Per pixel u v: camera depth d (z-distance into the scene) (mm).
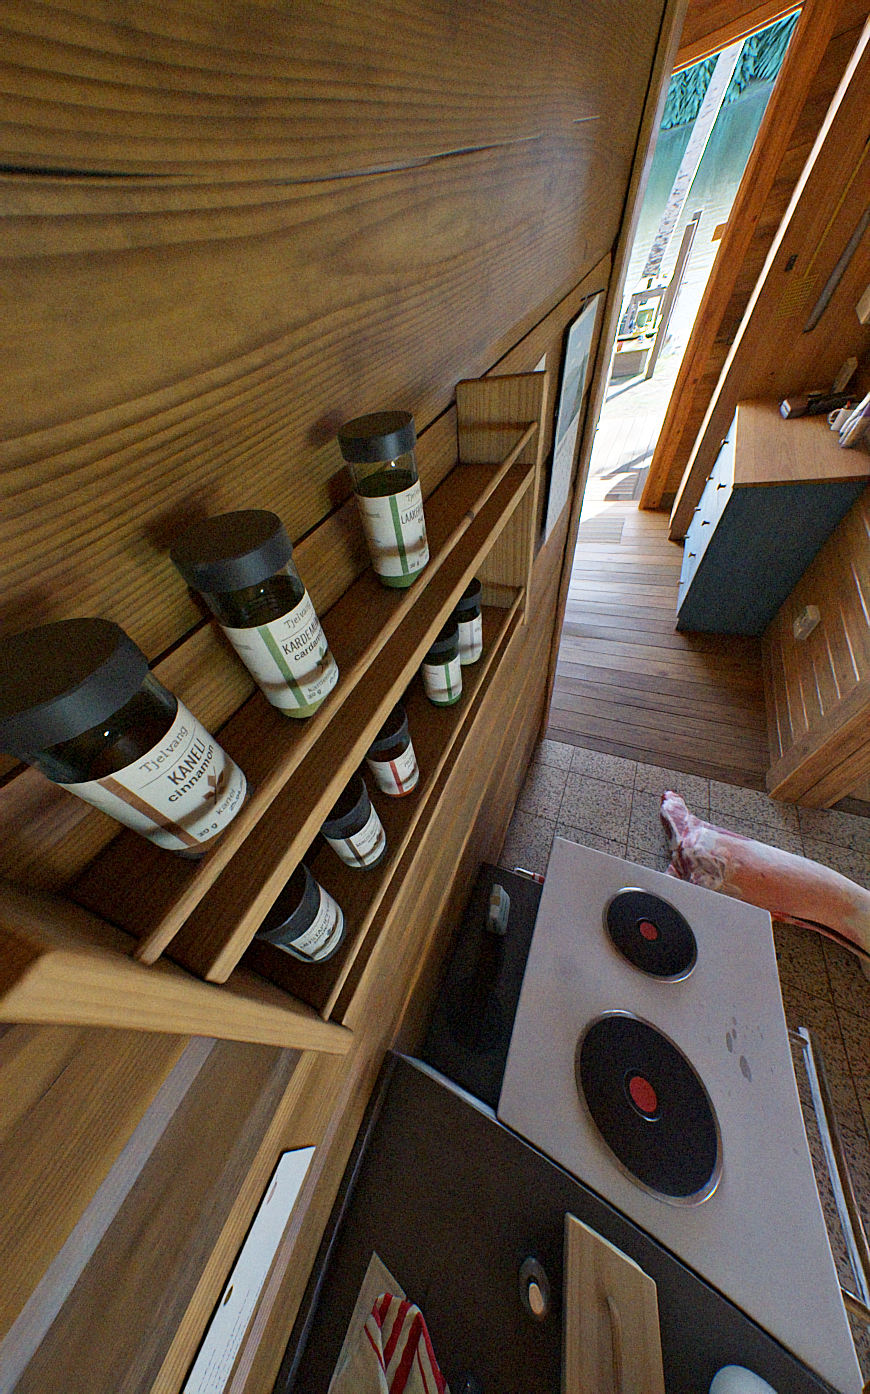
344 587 317
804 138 2472
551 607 1491
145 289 170
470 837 1047
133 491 176
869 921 1440
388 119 271
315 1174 562
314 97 224
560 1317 600
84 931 132
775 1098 694
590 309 819
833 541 2034
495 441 426
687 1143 668
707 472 2986
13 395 143
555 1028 769
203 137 182
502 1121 708
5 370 141
